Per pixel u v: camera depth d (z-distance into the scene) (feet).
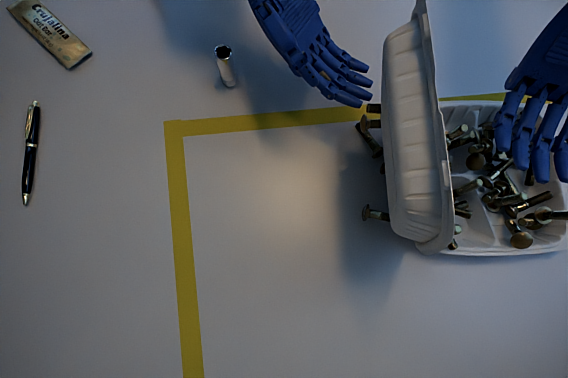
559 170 0.981
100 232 1.357
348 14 1.649
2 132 1.423
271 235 1.393
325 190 1.448
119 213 1.378
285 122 1.505
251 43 1.583
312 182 1.452
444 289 1.385
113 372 1.251
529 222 1.322
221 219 1.396
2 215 1.350
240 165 1.451
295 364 1.292
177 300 1.317
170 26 1.578
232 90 1.525
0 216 1.349
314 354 1.303
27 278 1.304
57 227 1.352
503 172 1.466
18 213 1.355
